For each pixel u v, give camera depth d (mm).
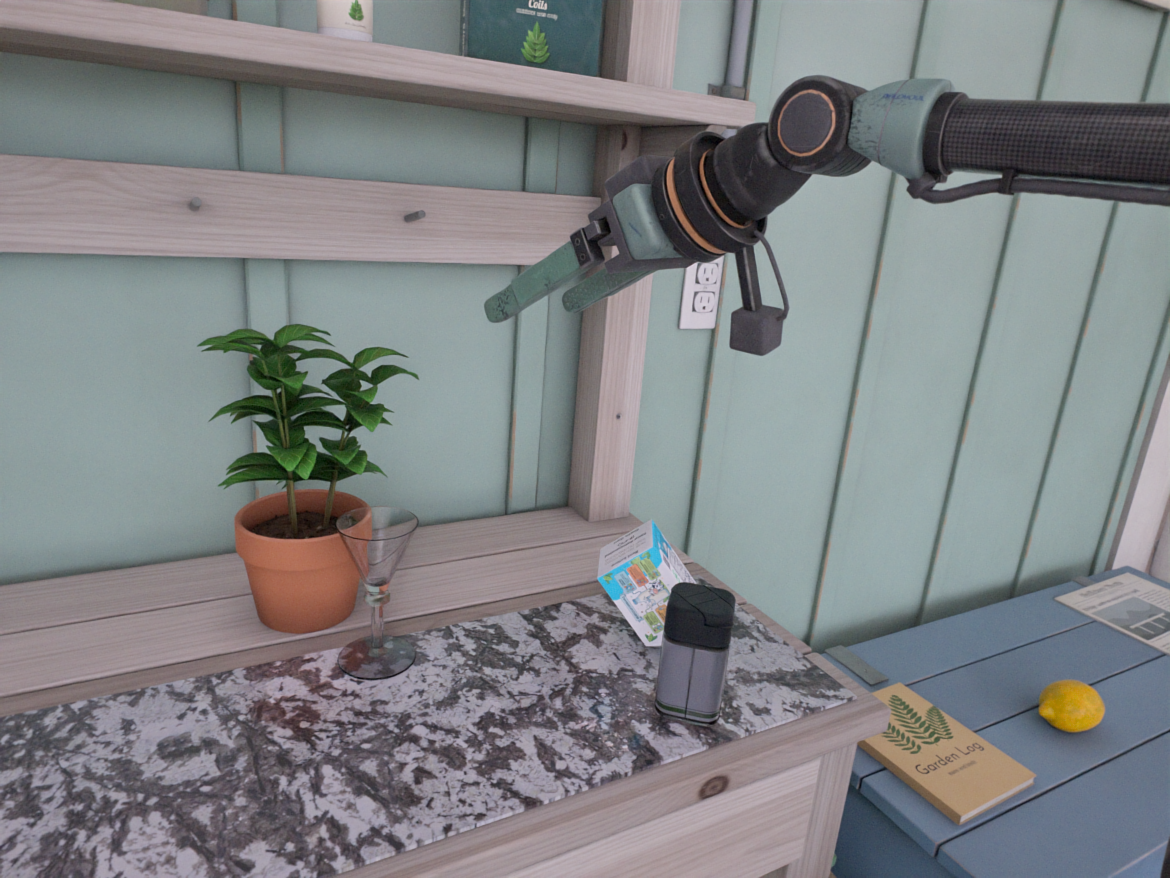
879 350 1280
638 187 441
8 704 600
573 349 1019
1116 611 1553
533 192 898
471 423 980
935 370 1381
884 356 1307
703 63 987
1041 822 999
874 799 1033
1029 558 1700
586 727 623
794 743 631
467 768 569
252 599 769
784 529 1314
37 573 796
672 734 623
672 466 1157
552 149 913
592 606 801
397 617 760
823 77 377
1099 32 1327
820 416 1276
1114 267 1552
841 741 660
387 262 872
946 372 1398
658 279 1050
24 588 756
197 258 782
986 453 1529
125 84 714
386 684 654
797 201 1124
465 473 996
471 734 604
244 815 513
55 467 776
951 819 991
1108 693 1286
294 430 697
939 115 349
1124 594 1628
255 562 686
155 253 721
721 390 1143
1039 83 1292
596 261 462
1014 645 1406
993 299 1390
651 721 636
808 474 1303
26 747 555
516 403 989
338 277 852
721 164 420
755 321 443
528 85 664
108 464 798
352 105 809
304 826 508
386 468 943
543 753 591
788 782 650
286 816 515
